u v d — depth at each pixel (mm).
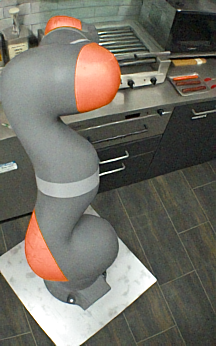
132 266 1060
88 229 653
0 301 1635
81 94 446
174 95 1411
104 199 2117
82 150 533
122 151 1638
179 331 1679
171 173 2318
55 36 564
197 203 2203
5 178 1412
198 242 2031
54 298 959
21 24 1371
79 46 447
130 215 2077
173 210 2143
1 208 1663
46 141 493
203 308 1775
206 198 2238
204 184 2306
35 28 1432
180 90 1434
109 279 1023
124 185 2068
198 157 2153
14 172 1400
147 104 1346
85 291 849
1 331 1534
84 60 429
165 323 1700
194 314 1748
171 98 1395
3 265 992
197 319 1731
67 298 928
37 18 1379
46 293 964
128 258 1074
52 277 649
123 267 1053
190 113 1552
